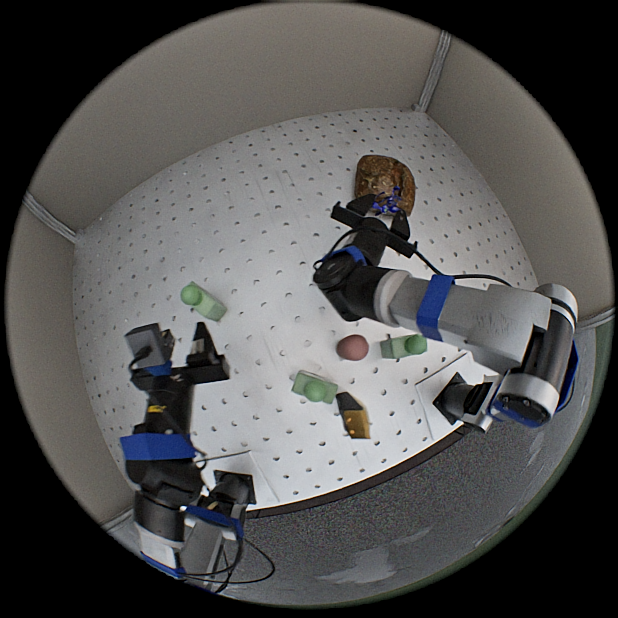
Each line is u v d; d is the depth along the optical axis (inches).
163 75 9.44
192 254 20.13
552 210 13.12
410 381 18.14
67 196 13.92
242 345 18.69
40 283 12.24
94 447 13.65
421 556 33.26
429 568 28.53
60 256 17.15
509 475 39.00
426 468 42.48
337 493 41.96
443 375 17.75
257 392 18.01
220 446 17.04
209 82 13.76
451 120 21.37
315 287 19.56
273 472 16.67
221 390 17.99
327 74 17.38
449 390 16.66
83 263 20.25
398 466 43.10
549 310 3.91
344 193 21.27
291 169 21.83
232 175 21.78
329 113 23.89
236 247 20.22
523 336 4.28
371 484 42.31
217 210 20.97
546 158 9.60
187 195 21.43
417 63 14.90
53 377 11.75
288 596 25.89
